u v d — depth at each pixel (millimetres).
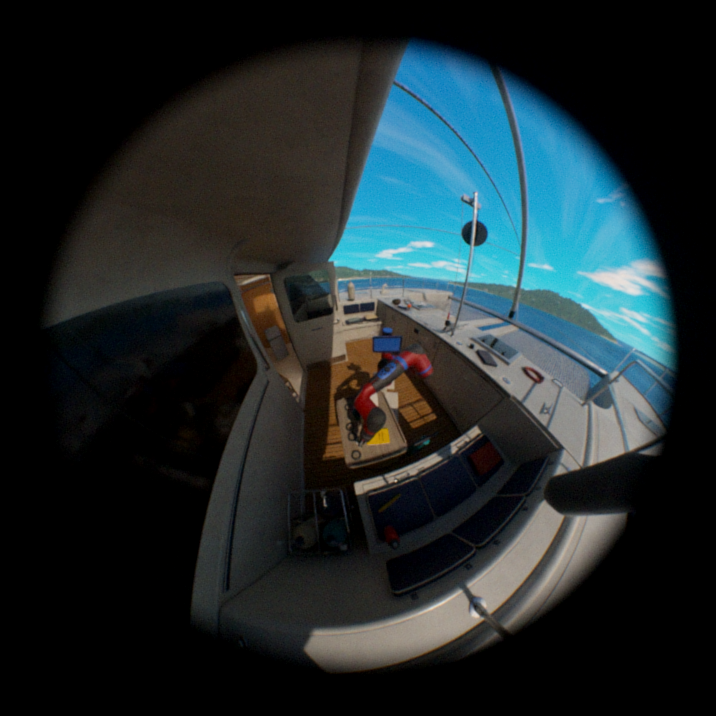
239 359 641
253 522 252
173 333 209
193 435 226
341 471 1020
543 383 491
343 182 224
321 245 1005
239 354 645
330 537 340
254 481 433
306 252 1132
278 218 340
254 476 455
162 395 150
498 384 670
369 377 2178
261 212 255
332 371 2381
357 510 686
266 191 168
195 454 202
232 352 576
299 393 1981
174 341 214
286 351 2862
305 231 577
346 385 2072
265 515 342
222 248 336
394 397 1772
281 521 403
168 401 167
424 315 1962
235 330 610
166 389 169
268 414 878
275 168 105
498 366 804
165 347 178
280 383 1257
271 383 1068
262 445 660
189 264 217
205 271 313
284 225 421
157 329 146
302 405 1776
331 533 365
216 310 436
